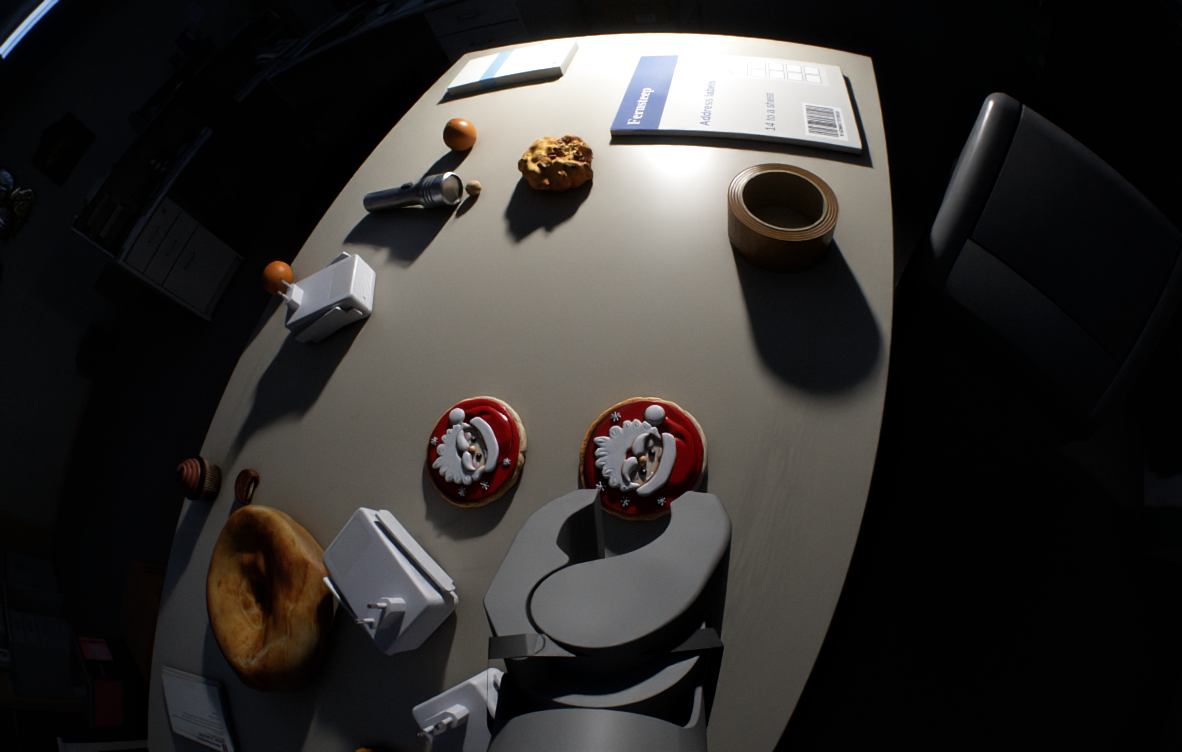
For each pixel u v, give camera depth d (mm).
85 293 2444
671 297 385
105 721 728
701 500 192
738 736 242
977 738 557
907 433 672
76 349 2470
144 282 1625
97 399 2552
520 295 430
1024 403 380
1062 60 307
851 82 441
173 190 1832
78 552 1908
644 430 332
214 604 350
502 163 524
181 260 1706
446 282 466
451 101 648
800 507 295
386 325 468
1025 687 556
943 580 766
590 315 400
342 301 445
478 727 249
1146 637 385
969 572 746
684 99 474
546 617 117
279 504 423
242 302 1935
